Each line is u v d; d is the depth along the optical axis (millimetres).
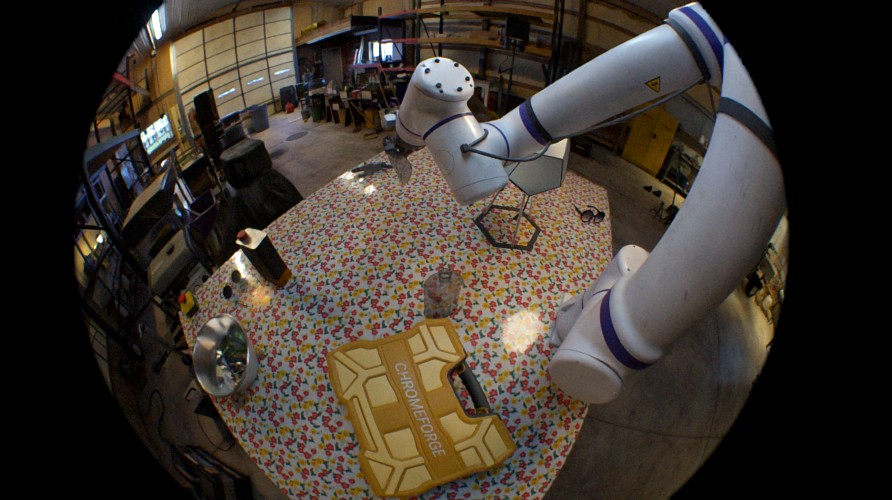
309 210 891
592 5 2079
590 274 684
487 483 265
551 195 1017
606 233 840
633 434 603
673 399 642
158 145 2604
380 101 3938
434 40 3888
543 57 3645
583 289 642
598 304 285
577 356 263
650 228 2074
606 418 773
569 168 2952
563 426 349
